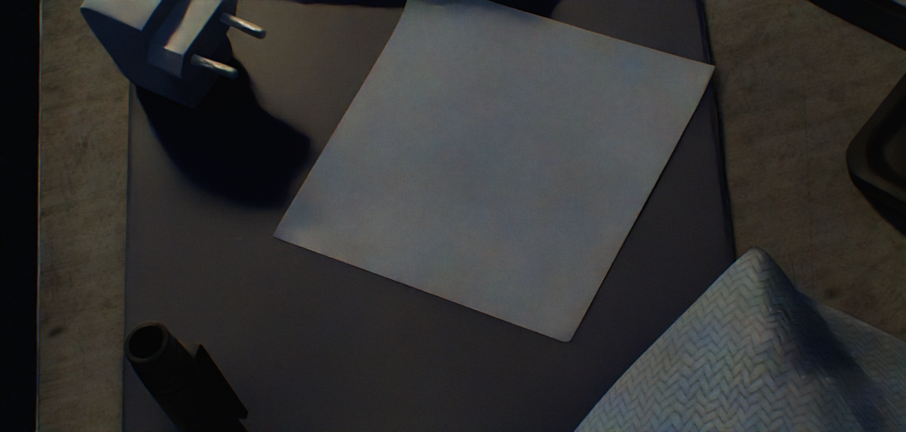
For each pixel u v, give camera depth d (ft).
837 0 2.337
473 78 2.978
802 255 2.741
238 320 2.905
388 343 2.831
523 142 2.912
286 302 2.898
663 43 2.927
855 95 2.824
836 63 2.852
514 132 2.922
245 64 3.091
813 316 2.489
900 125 2.747
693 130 2.855
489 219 2.872
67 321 2.981
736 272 2.449
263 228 2.960
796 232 2.758
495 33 3.002
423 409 2.775
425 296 2.848
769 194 2.792
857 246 2.728
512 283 2.821
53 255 3.036
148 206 3.025
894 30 2.303
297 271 2.915
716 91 2.880
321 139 3.000
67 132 3.126
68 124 3.132
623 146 2.868
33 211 6.374
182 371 2.443
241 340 2.890
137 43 2.964
